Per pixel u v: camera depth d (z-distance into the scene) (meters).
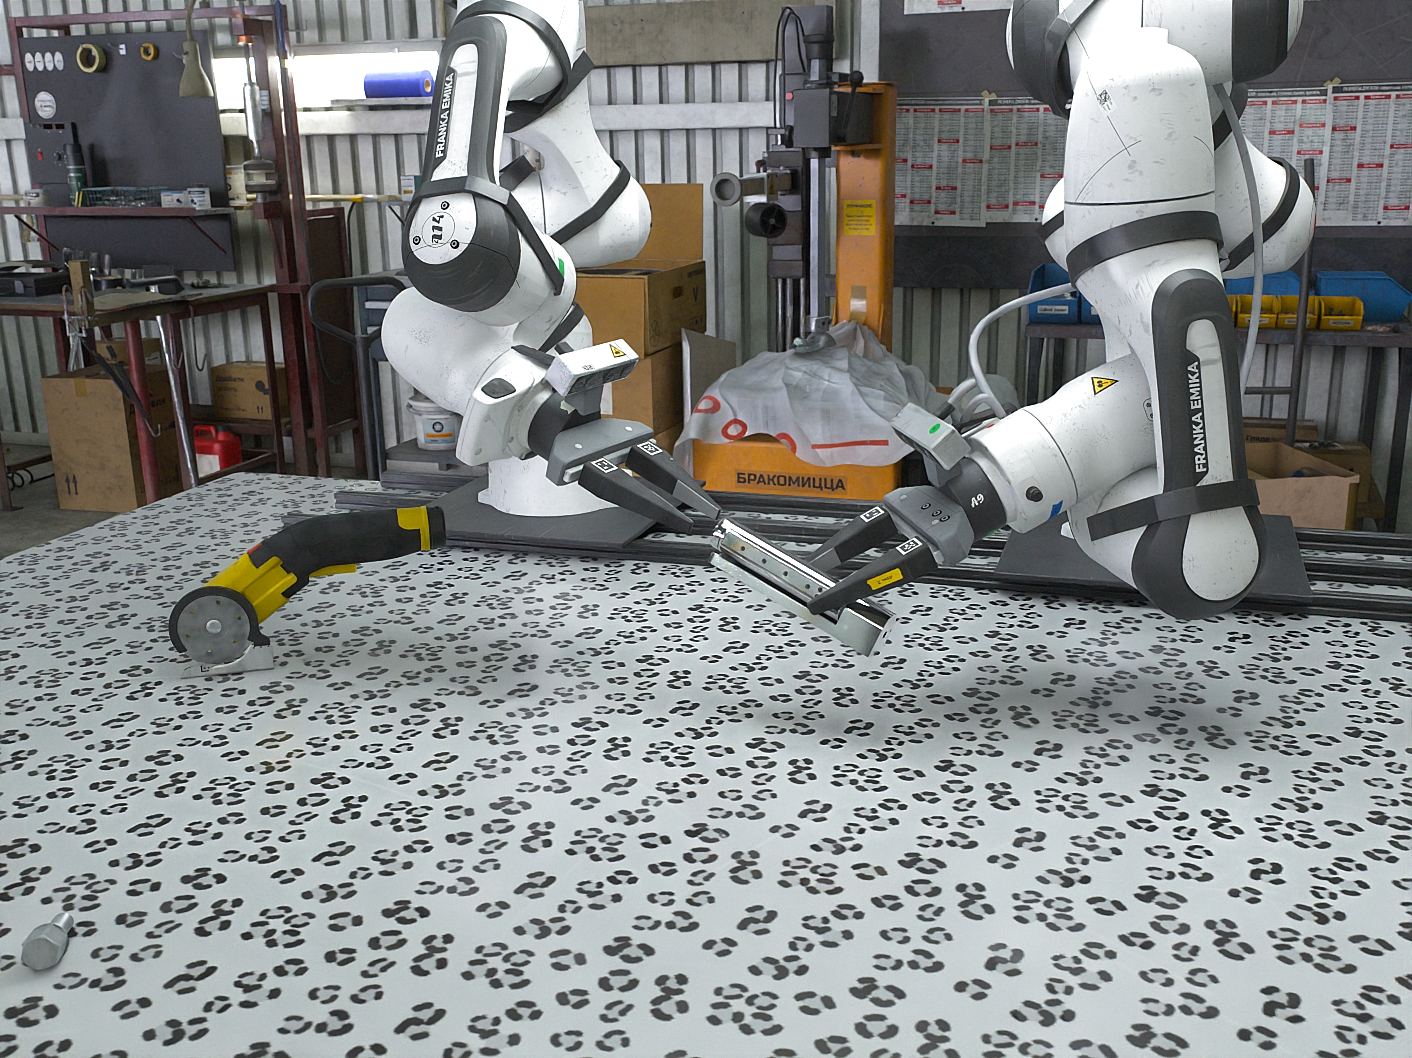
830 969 0.790
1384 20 4.172
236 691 1.203
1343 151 4.289
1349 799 0.978
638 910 0.853
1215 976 0.778
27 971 0.804
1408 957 0.794
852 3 4.740
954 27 4.570
